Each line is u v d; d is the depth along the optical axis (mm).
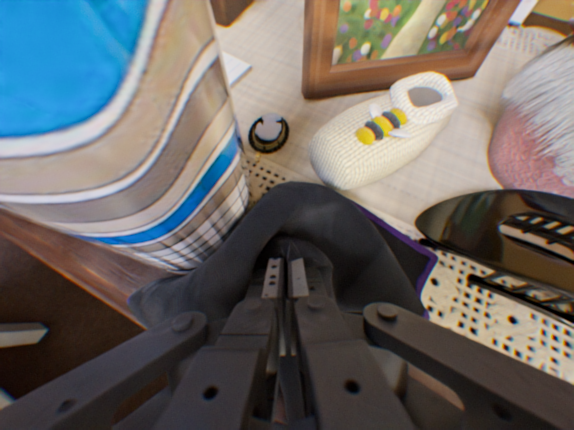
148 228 63
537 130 123
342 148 129
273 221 99
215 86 52
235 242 91
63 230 57
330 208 121
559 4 265
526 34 243
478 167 175
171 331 59
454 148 181
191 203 65
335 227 128
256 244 93
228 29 234
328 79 186
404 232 153
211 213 77
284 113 191
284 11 249
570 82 110
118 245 69
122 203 50
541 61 128
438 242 127
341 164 131
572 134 108
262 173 168
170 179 53
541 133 129
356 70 185
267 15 245
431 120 138
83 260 142
